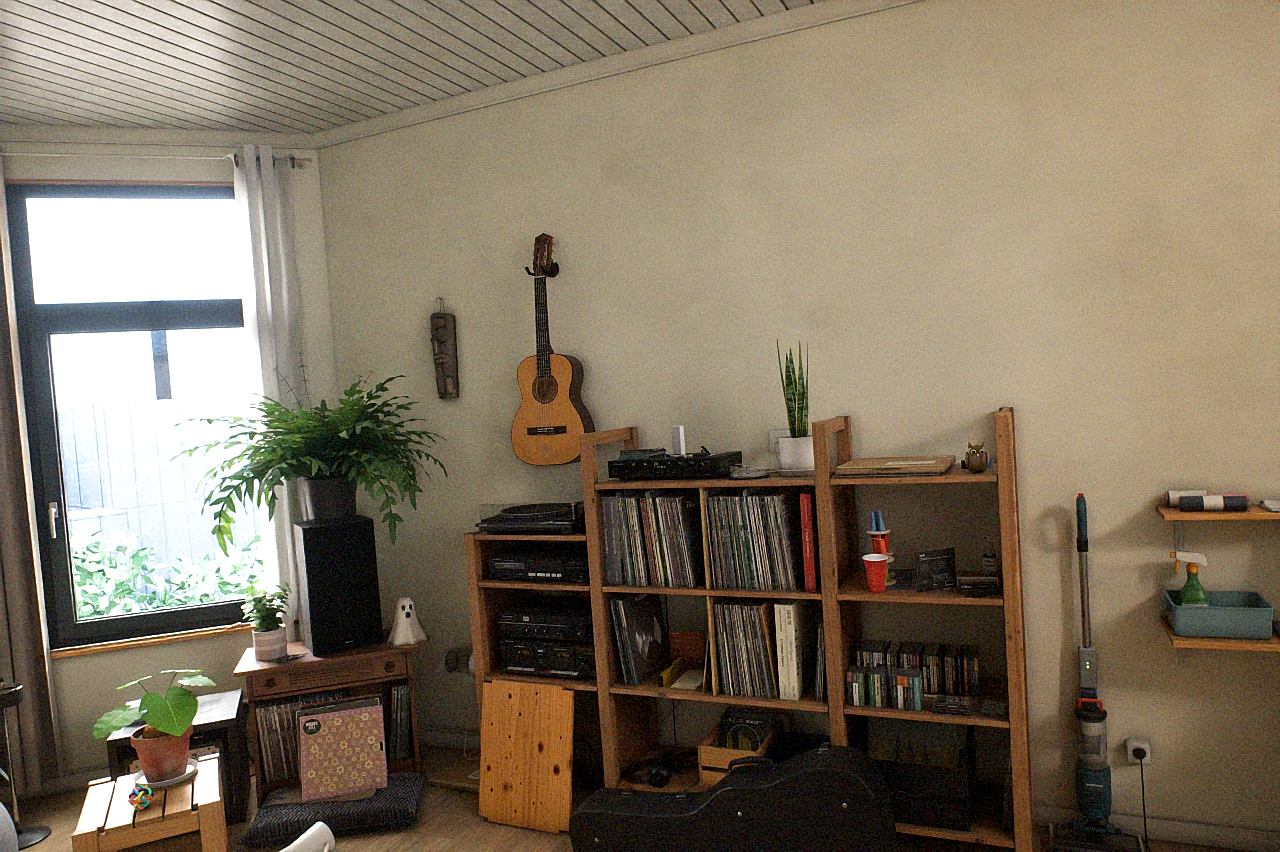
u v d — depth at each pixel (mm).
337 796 3284
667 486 2919
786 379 2850
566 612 3239
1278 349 2527
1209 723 2663
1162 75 2604
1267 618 2391
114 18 2711
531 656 3258
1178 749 2703
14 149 3595
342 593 3579
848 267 3039
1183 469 2650
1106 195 2689
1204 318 2601
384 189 3875
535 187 3547
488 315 3684
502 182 3612
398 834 3132
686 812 2689
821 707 2744
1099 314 2720
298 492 3859
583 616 3159
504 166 3603
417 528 3920
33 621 3619
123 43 2892
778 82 3099
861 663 2885
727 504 2869
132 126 3694
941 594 2609
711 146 3220
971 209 2858
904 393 2987
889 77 2939
